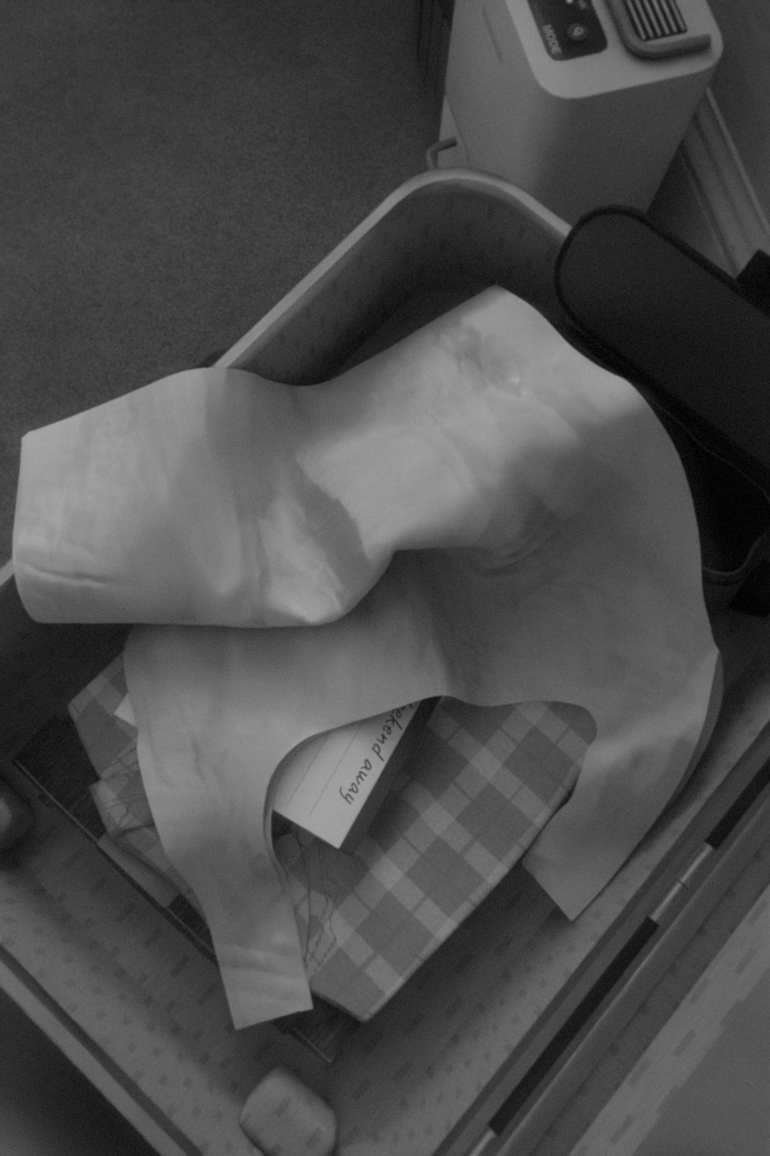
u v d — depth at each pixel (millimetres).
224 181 1187
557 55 784
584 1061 408
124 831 516
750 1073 362
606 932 438
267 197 1183
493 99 892
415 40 1184
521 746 519
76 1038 415
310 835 514
